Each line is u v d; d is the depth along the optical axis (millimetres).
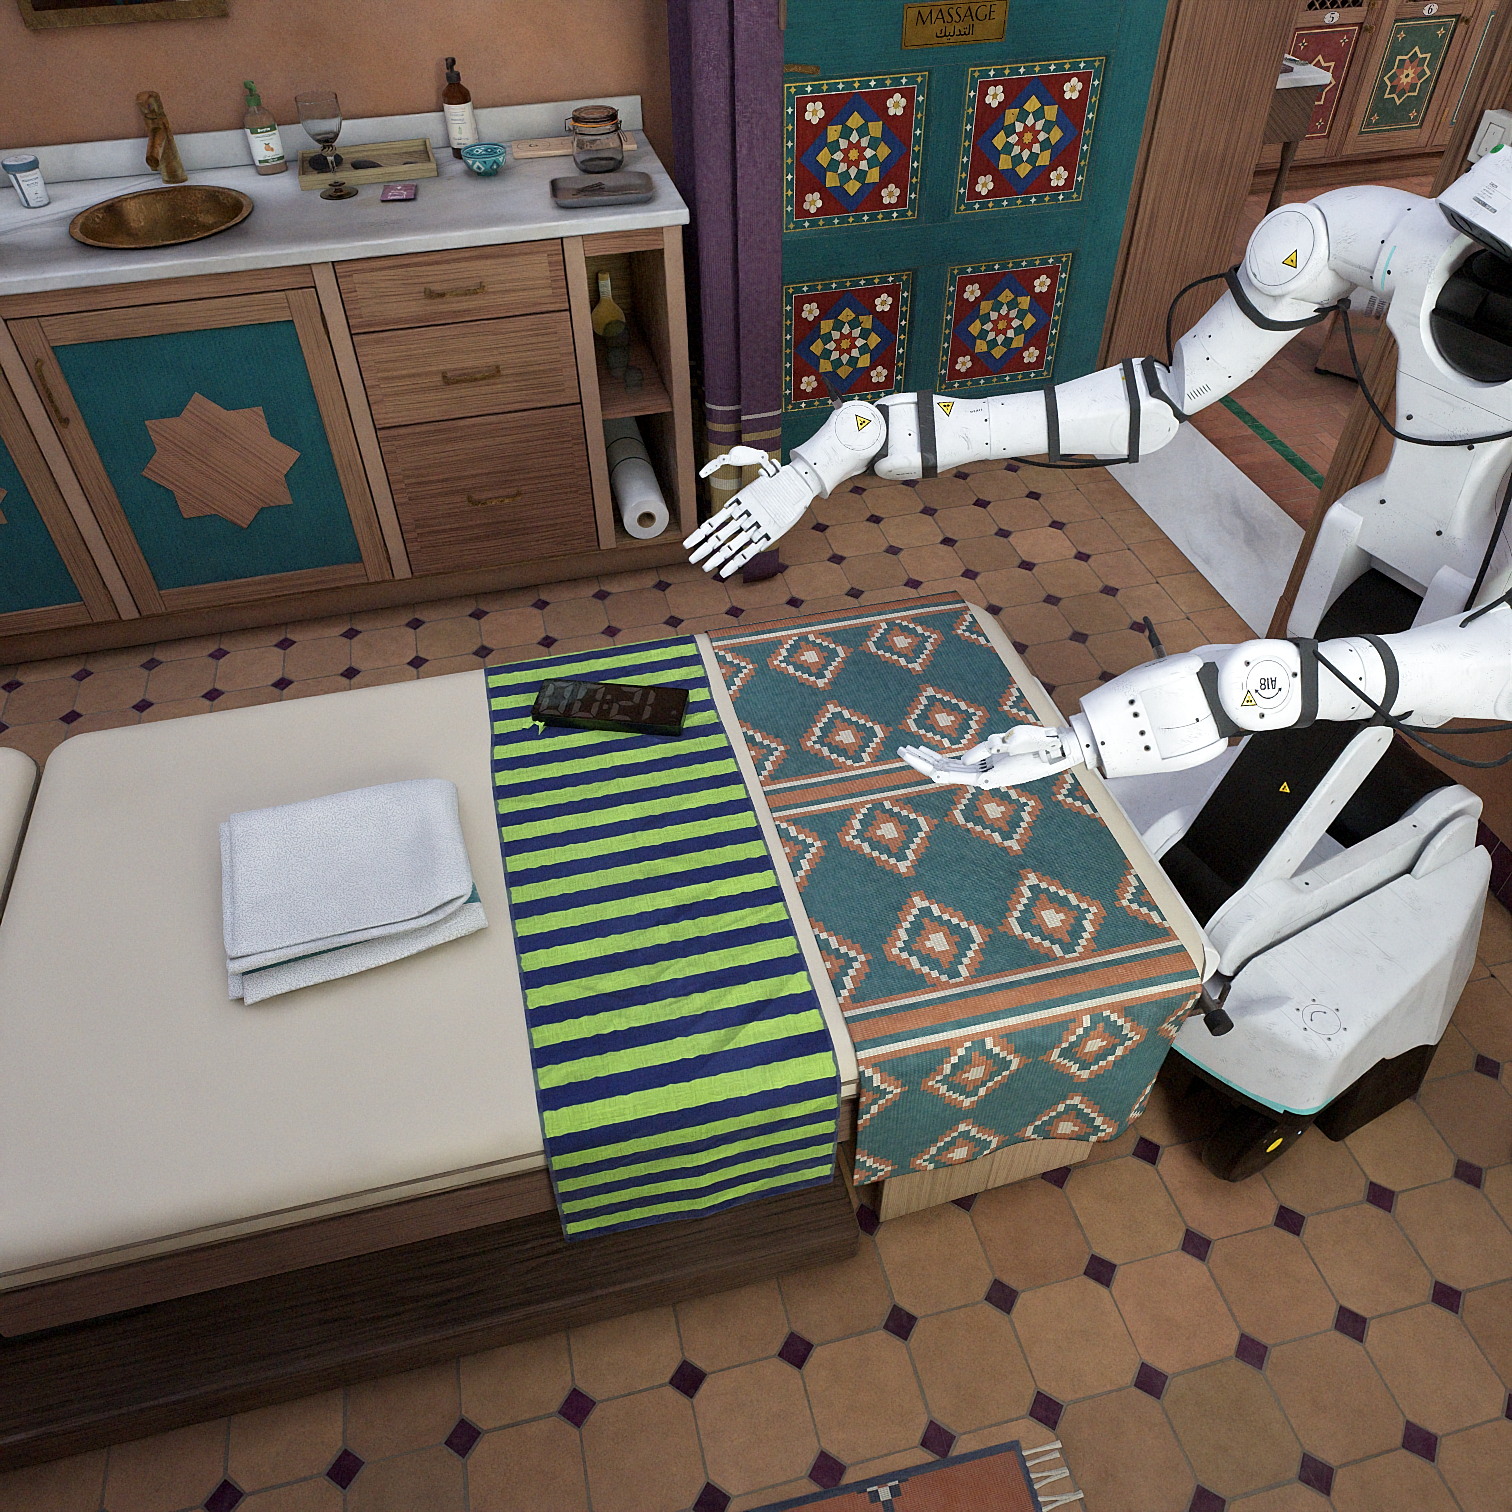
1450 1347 1588
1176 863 1635
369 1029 1141
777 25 2093
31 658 2716
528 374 2466
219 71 2437
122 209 2399
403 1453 1519
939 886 1257
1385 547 1349
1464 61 4620
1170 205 2995
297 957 1178
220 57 2421
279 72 2463
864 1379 1572
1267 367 3688
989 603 2822
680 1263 1589
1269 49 2789
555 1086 1091
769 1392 1563
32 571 2510
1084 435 1498
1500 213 1050
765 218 2308
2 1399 1480
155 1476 1503
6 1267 1003
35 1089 1099
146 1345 1524
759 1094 1102
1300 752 1501
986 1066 1151
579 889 1262
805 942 1207
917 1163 1260
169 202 2440
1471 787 2160
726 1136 1126
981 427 1514
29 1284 1026
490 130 2614
